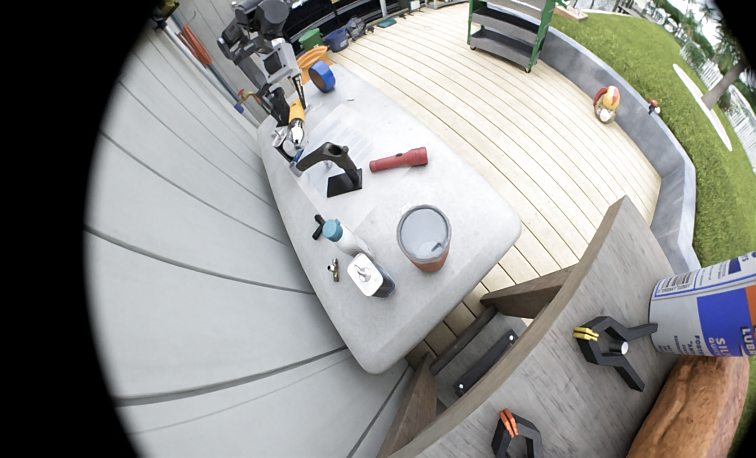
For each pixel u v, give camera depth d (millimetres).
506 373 148
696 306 76
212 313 193
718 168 796
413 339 435
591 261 162
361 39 1785
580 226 1073
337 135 587
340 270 473
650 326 120
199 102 319
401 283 460
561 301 165
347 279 467
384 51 1633
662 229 878
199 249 217
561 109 1329
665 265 149
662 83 1150
